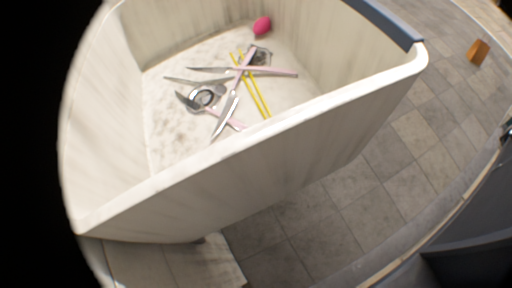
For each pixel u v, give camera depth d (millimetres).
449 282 407
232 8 475
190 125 371
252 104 393
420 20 1417
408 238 722
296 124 135
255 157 146
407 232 731
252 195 223
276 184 233
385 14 196
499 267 232
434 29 1379
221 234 691
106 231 110
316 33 338
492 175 557
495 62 1323
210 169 126
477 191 570
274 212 758
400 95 191
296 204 774
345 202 781
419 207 771
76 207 111
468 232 368
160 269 237
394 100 195
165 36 429
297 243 712
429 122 952
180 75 428
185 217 177
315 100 143
